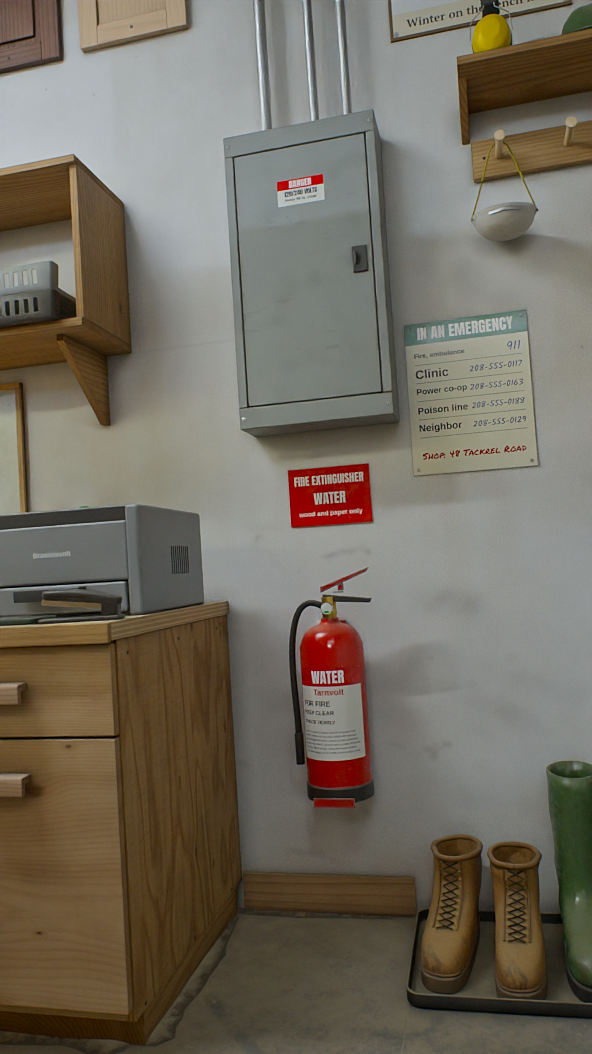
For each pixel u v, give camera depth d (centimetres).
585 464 176.7
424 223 186.9
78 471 206.3
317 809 188.6
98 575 151.2
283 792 190.7
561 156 178.0
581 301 178.0
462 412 183.1
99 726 134.5
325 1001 148.7
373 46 191.1
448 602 182.9
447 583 183.1
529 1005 139.9
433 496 184.4
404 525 185.8
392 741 184.9
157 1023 143.5
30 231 211.8
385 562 186.6
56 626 134.7
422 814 182.8
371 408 176.3
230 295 197.8
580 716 175.3
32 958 136.1
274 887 189.1
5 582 155.5
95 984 133.2
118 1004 132.1
